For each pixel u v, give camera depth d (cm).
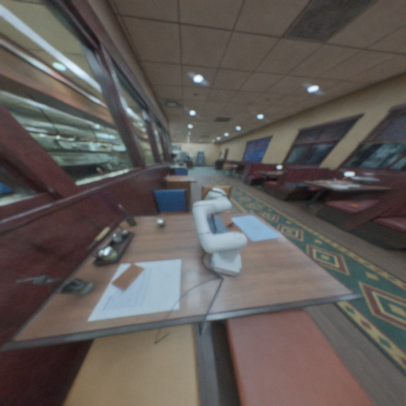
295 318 49.5
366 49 132.9
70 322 32.5
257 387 34.6
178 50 136.7
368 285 96.6
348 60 147.7
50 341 29.1
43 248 42.3
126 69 115.7
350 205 172.2
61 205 48.6
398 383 54.8
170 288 41.1
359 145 216.3
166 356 39.7
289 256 55.0
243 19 105.0
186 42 127.0
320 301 37.9
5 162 37.6
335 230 169.9
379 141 189.5
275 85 201.1
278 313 51.2
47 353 41.4
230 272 43.6
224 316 34.1
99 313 34.4
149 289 40.7
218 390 52.7
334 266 113.1
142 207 134.7
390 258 123.4
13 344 28.6
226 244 33.6
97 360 38.8
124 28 113.7
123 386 34.5
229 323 47.8
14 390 33.5
